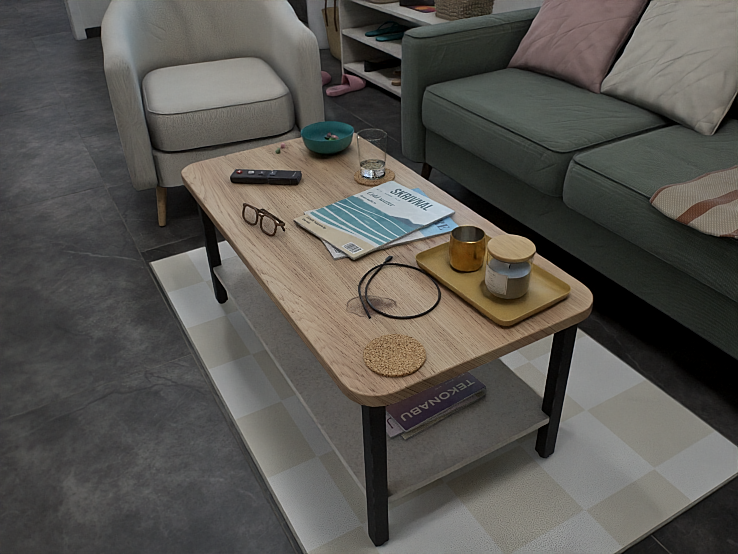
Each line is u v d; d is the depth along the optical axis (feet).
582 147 5.572
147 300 6.359
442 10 9.448
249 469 4.605
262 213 4.645
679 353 5.460
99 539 4.162
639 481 4.376
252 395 5.194
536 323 3.631
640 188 4.884
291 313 3.783
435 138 7.248
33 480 4.570
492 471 4.496
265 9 7.784
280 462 4.624
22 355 5.721
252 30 8.120
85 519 4.291
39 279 6.734
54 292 6.526
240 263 6.026
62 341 5.869
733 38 5.424
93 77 12.688
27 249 7.254
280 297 3.919
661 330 5.719
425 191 5.014
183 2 8.027
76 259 7.039
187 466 4.642
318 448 4.720
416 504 4.294
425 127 7.359
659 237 4.773
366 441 3.545
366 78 11.471
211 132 6.966
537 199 6.038
